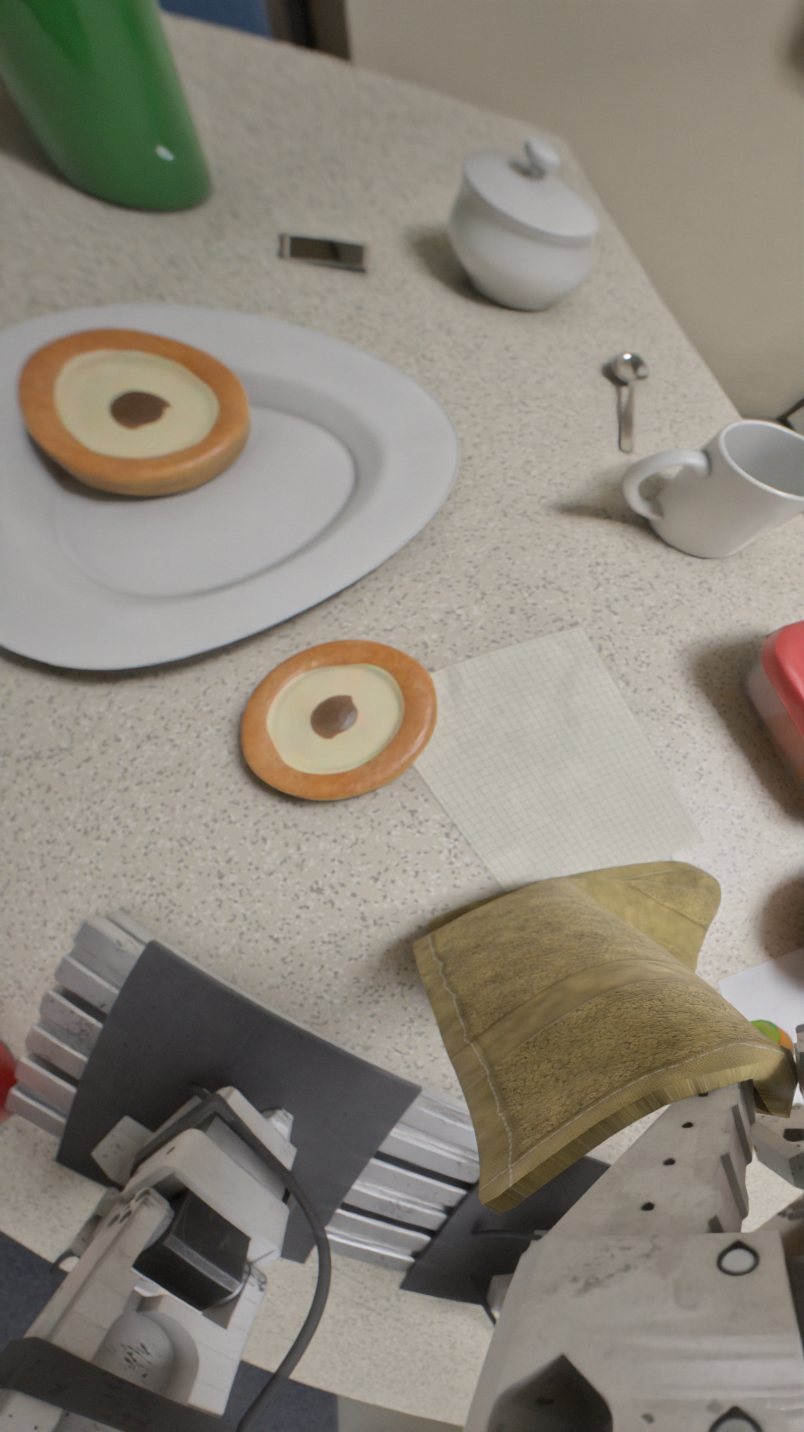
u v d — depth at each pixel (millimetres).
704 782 304
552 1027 126
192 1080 150
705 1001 127
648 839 298
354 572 117
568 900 208
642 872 300
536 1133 93
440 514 130
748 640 276
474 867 245
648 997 126
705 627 256
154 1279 67
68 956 98
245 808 158
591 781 263
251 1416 59
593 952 159
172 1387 51
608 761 264
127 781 107
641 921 283
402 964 239
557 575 191
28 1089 90
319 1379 247
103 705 78
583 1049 114
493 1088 117
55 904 99
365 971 227
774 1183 481
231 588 85
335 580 114
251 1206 113
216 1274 82
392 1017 244
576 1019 125
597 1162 305
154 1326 59
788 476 173
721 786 312
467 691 201
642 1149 76
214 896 163
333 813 188
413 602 157
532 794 247
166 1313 60
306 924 200
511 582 180
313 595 112
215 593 81
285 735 145
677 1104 88
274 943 192
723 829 326
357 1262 261
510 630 196
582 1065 108
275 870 180
